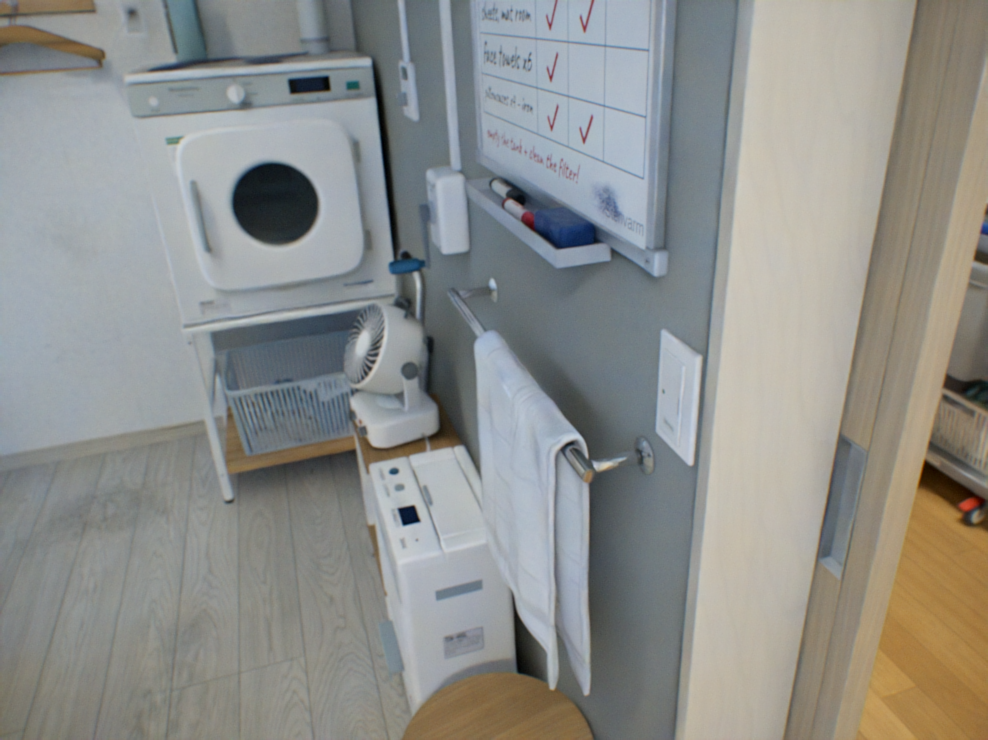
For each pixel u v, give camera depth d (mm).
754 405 674
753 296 624
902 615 1891
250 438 2452
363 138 2123
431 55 1487
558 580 1015
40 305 2510
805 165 586
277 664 1843
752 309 629
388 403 1823
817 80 559
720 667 818
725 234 601
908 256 613
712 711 847
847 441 730
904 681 1715
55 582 2148
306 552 2215
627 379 856
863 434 698
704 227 647
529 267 1126
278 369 2733
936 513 2241
